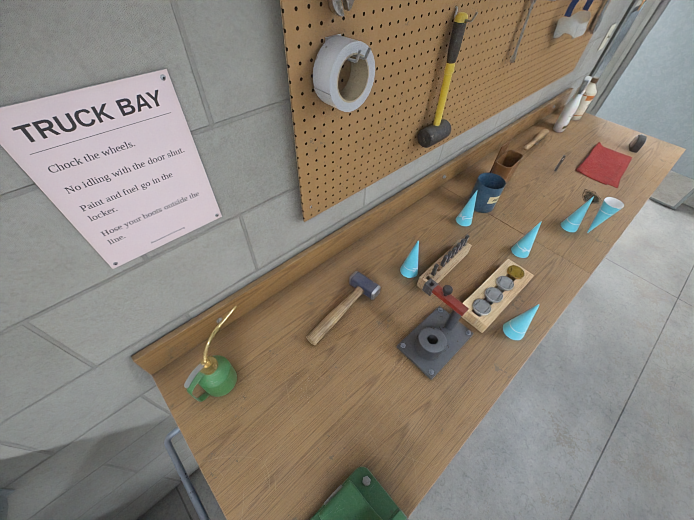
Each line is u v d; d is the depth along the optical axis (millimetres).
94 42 378
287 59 531
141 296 644
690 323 1962
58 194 440
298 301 928
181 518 1298
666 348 1849
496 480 1414
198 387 765
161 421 975
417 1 643
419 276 1000
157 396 884
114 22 379
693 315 2000
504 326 886
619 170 1412
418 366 805
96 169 453
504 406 1616
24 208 428
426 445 701
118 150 458
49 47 356
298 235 882
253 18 479
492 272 1020
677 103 2326
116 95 419
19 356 546
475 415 744
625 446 1516
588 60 1711
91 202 475
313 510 623
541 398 1647
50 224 459
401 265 1027
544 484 1410
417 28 687
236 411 733
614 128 1664
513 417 1584
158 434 1008
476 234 1128
